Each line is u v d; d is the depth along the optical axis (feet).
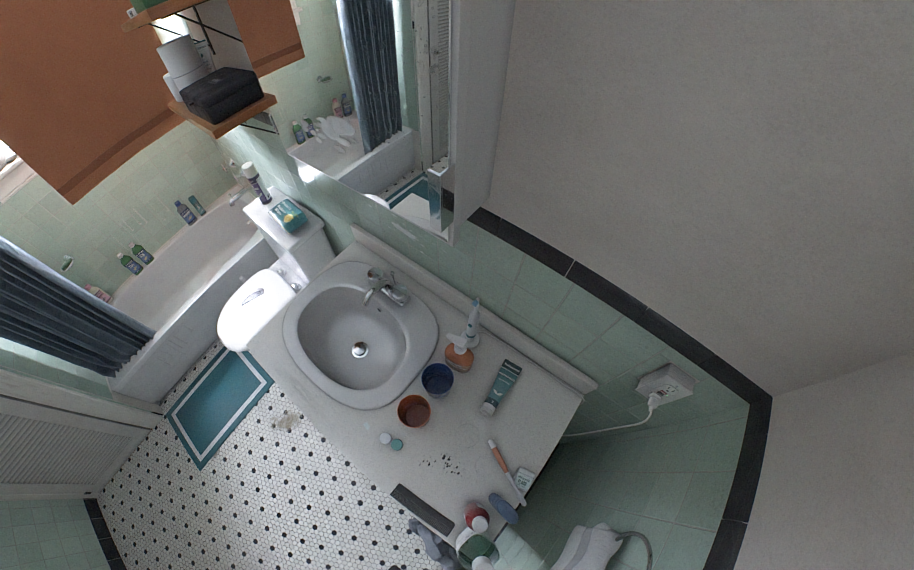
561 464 3.716
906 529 0.312
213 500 4.009
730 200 0.809
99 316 3.270
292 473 4.404
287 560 3.633
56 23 1.318
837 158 0.468
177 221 5.449
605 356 2.006
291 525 3.946
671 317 1.372
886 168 0.379
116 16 1.711
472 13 0.700
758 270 0.872
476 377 2.609
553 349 2.436
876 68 0.293
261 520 3.936
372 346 3.210
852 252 0.554
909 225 0.388
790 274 0.773
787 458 0.849
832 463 0.633
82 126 2.033
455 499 2.089
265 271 4.735
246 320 4.244
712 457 1.333
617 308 1.596
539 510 3.229
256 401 5.010
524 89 1.067
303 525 3.966
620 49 0.728
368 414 2.439
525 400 2.495
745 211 0.788
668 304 1.335
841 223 0.545
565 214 1.422
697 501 1.219
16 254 1.896
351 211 3.075
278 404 5.022
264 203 3.971
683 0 0.507
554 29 0.807
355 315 3.367
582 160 1.146
